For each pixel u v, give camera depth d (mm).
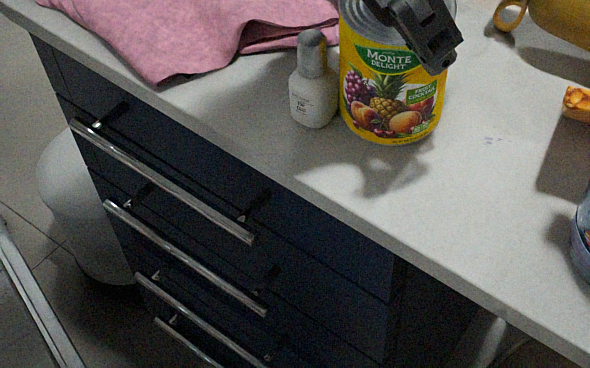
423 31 375
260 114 518
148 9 565
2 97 1478
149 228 676
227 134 503
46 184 1033
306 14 573
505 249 453
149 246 867
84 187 1025
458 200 476
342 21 451
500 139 515
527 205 477
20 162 1368
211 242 722
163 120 605
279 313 738
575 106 420
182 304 775
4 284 424
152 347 1139
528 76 562
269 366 735
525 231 463
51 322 1018
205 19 558
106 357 1123
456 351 1165
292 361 812
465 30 595
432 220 464
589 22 514
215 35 548
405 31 380
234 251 701
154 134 635
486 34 593
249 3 542
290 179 487
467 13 610
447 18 379
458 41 397
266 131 507
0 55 1560
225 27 538
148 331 1156
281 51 564
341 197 472
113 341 1141
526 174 495
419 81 462
